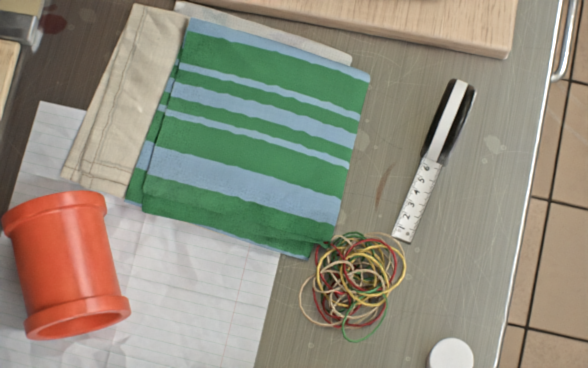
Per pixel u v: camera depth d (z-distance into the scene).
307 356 0.827
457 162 0.864
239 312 0.835
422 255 0.845
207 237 0.850
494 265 0.843
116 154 0.859
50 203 0.779
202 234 0.850
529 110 0.874
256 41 0.864
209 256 0.846
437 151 0.834
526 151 0.865
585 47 1.826
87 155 0.862
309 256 0.843
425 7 0.873
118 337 0.831
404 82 0.880
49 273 0.771
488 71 0.882
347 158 0.861
